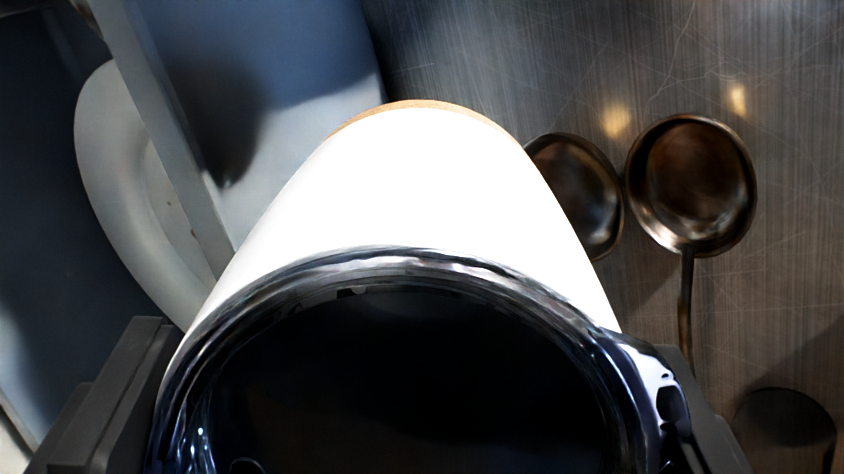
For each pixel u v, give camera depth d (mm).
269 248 127
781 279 301
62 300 480
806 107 261
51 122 460
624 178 295
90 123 432
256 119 274
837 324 299
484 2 303
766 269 302
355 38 325
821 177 271
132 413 119
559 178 327
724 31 261
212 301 124
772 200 285
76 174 475
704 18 263
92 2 216
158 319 139
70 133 469
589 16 283
